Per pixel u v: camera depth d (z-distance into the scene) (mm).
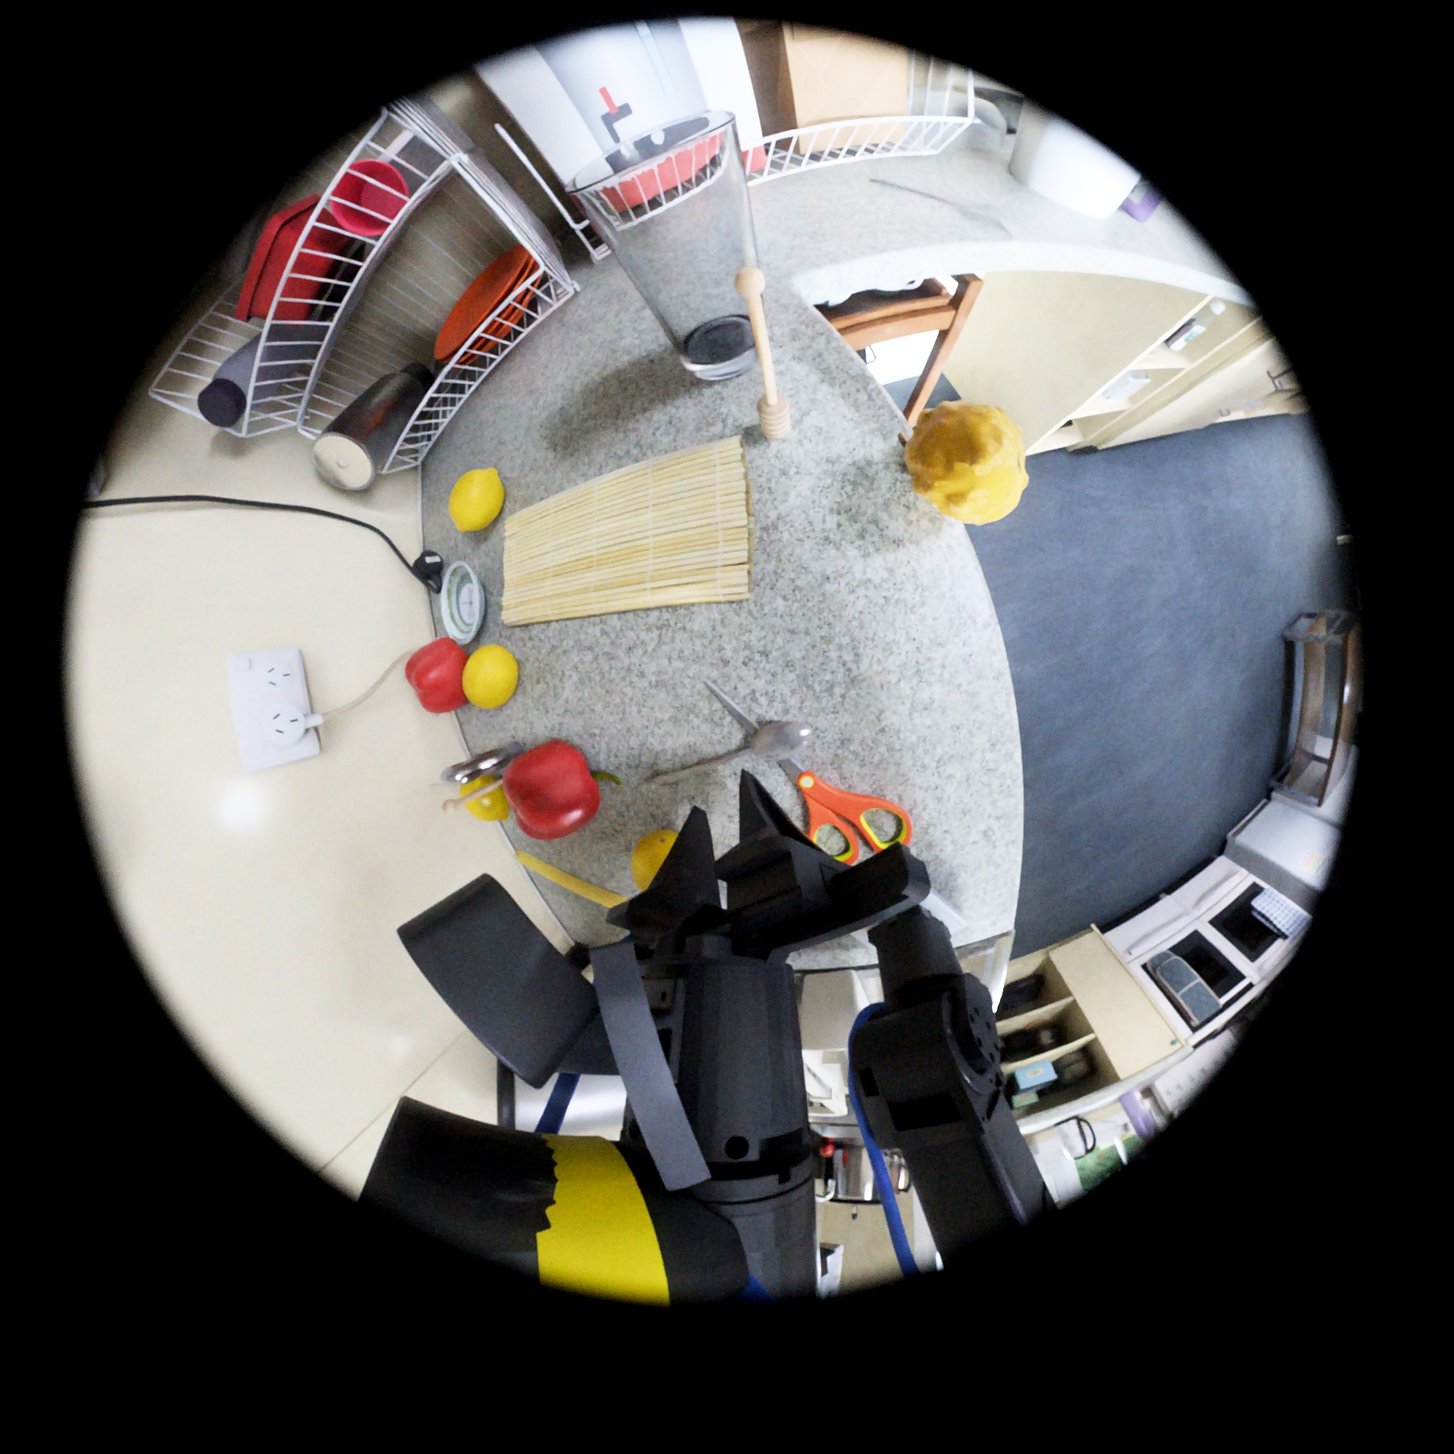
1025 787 793
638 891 247
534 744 261
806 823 187
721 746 199
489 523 235
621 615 211
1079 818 693
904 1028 74
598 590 202
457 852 249
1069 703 708
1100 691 648
